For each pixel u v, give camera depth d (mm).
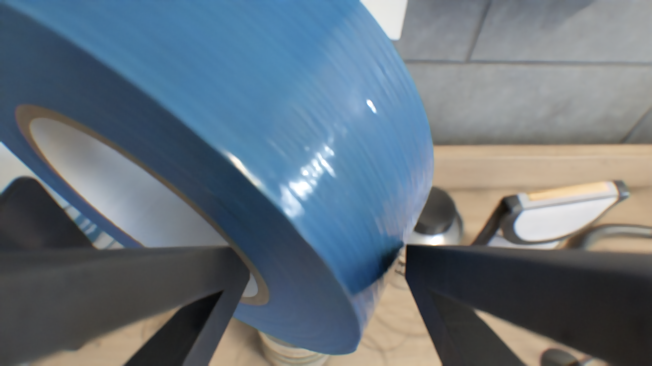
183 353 72
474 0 355
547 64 413
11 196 260
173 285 66
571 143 511
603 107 465
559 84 435
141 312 57
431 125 474
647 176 492
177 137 61
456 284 71
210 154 59
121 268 52
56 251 59
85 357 352
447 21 370
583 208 298
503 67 413
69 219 315
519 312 51
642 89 446
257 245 80
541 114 469
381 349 367
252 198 64
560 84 435
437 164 454
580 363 335
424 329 381
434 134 486
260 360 357
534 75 423
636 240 457
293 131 65
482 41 388
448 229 348
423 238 354
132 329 369
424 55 397
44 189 285
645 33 390
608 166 473
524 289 50
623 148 469
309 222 65
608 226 451
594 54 406
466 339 74
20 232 271
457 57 401
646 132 502
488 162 456
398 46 388
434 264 83
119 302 52
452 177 474
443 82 425
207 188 70
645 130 499
